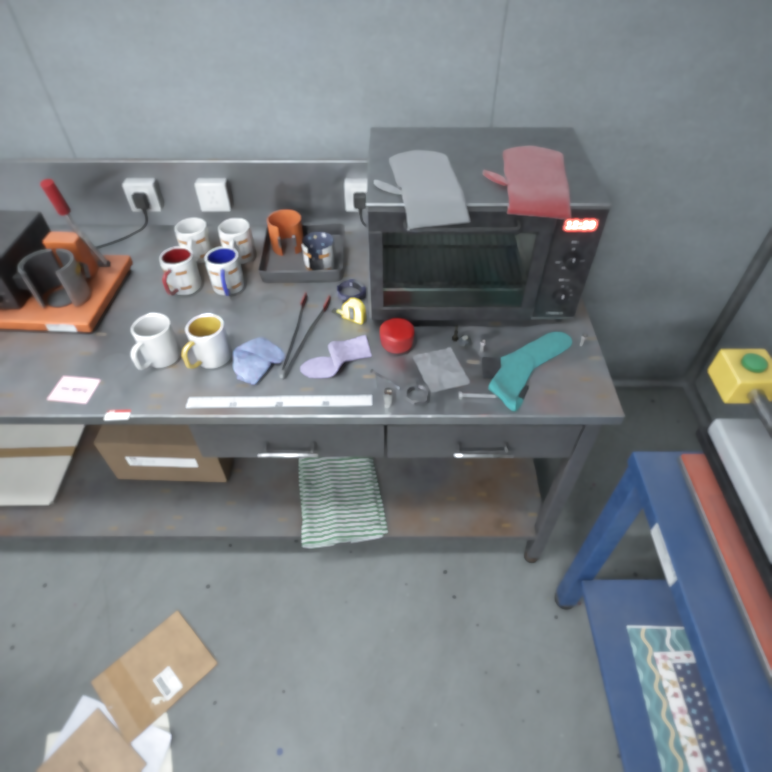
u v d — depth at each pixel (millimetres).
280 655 1598
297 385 1226
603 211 1119
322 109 1489
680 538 1025
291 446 1302
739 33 1353
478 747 1447
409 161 1216
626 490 1198
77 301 1332
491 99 1469
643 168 1612
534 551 1722
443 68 1413
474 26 1343
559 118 1506
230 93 1458
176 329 1349
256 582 1741
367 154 1581
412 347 1306
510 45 1373
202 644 1615
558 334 1331
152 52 1386
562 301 1268
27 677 1560
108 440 1643
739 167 1609
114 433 1660
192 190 1571
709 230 1766
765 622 834
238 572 1763
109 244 1573
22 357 1285
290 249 1568
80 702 1517
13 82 1439
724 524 942
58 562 1786
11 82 1439
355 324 1361
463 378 1238
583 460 1344
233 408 1182
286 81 1436
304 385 1226
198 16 1328
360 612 1679
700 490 987
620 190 1664
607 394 1208
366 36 1359
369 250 1175
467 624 1655
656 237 1786
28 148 1569
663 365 2234
